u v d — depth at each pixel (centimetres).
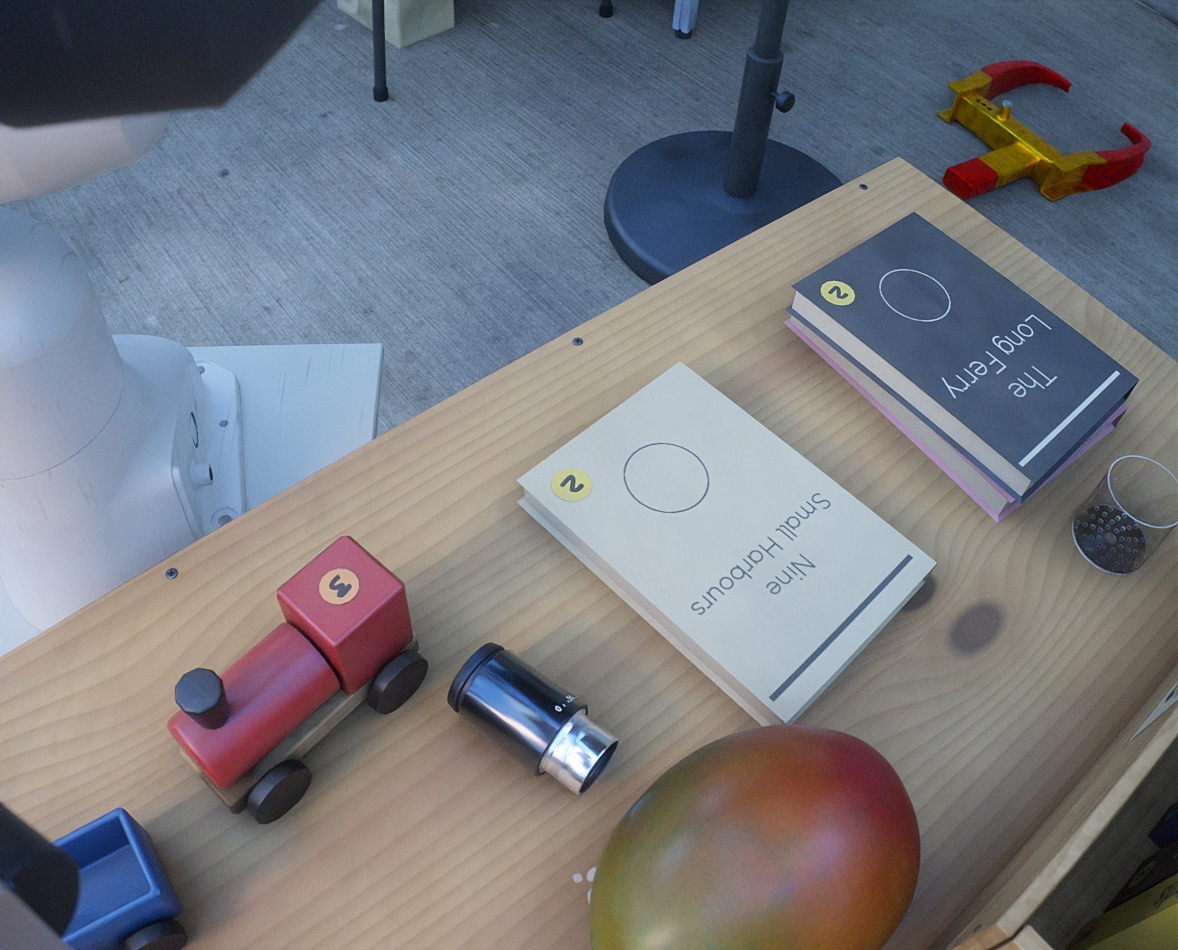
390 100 205.2
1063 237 191.6
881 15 240.2
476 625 52.3
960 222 74.1
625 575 52.2
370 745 48.1
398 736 48.4
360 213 183.1
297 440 68.1
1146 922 34.9
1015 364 59.9
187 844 44.4
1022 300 63.5
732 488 55.7
